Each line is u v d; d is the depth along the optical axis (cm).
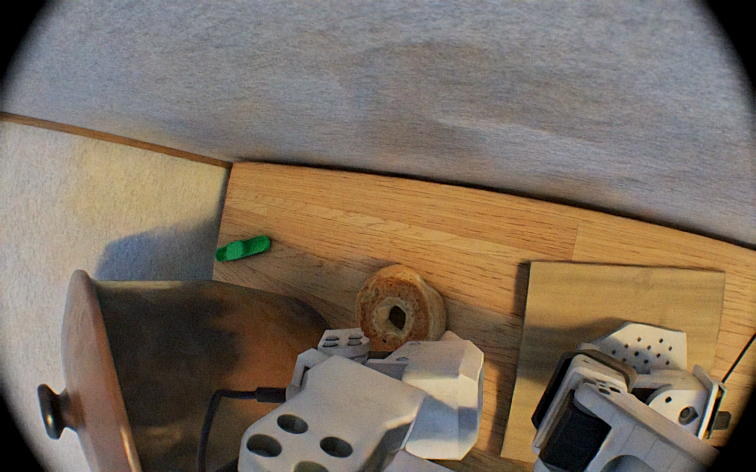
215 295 28.8
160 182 54.3
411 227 34.2
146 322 21.1
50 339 39.3
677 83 6.0
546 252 27.1
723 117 6.0
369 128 20.3
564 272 25.1
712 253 18.7
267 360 26.7
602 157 13.9
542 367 25.3
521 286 28.0
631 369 15.0
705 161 9.2
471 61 9.3
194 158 57.9
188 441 18.6
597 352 17.0
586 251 25.2
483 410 28.5
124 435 14.6
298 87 14.9
